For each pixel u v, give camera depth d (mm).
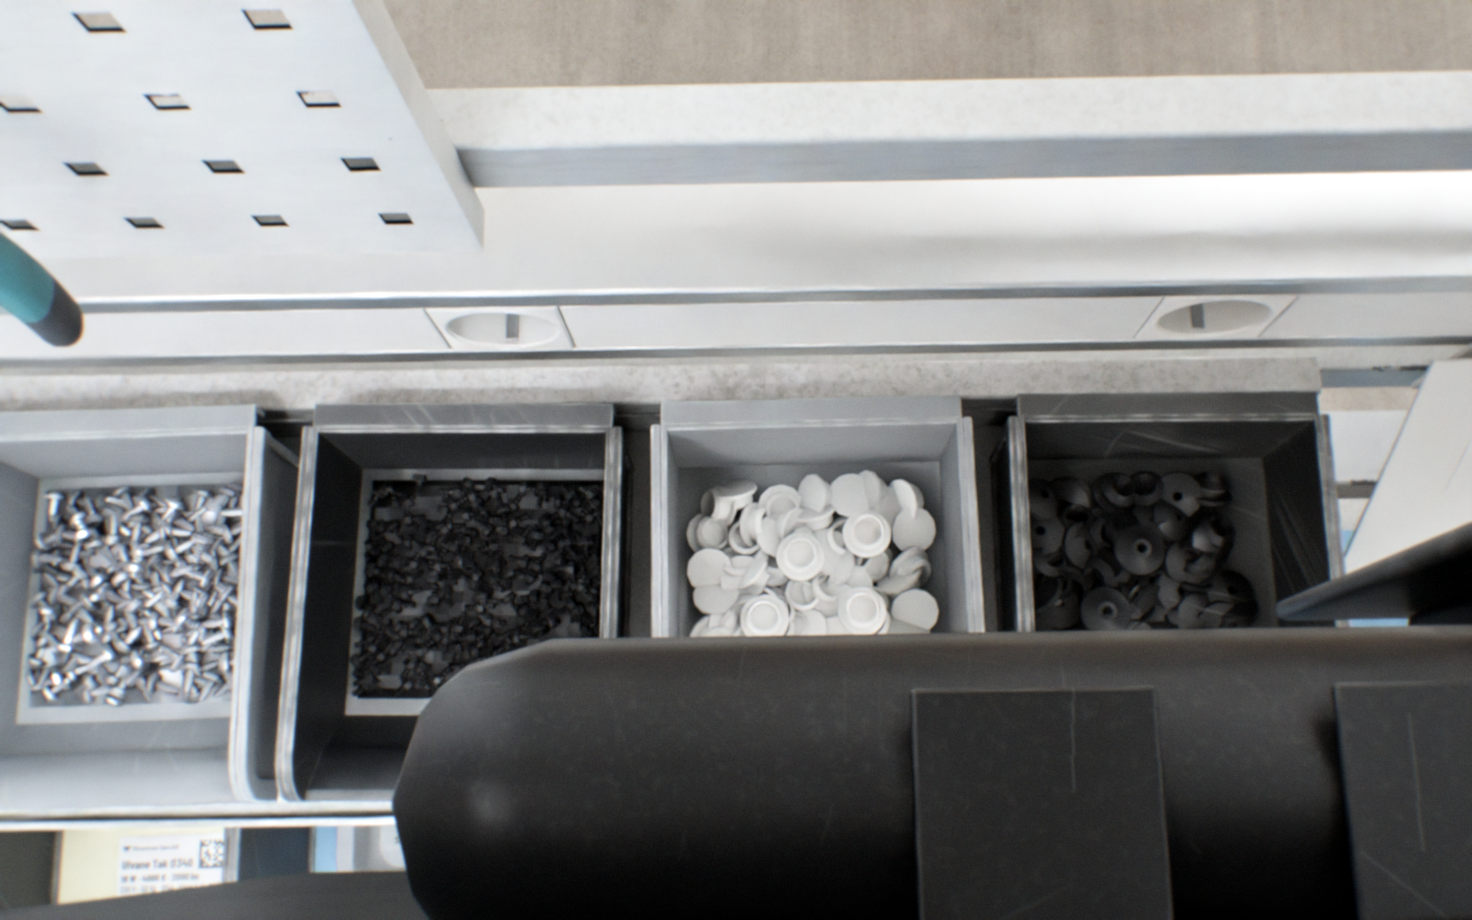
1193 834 113
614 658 122
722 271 495
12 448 613
